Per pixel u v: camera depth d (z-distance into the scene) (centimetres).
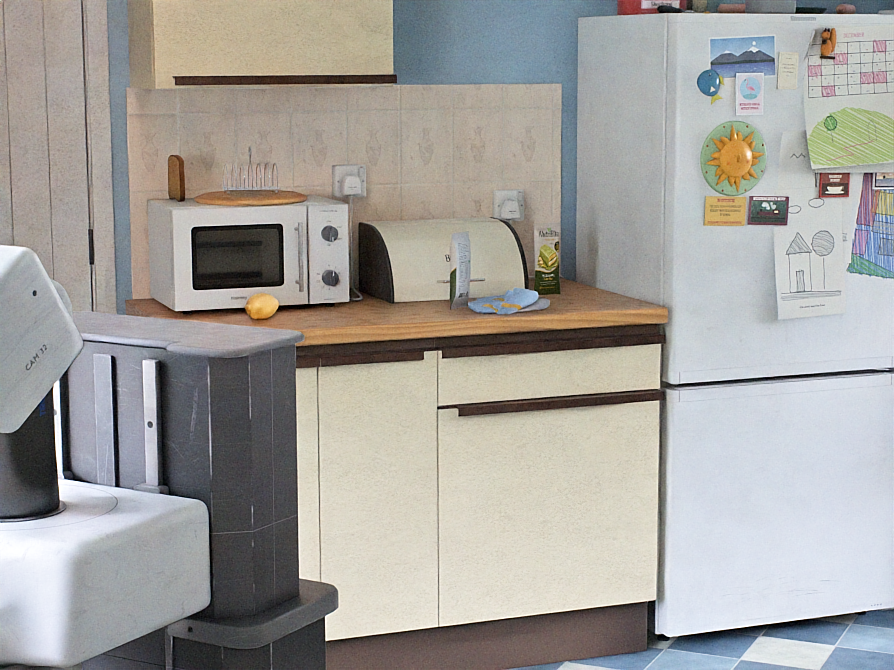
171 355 125.3
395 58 474.7
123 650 130.6
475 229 466.4
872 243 464.2
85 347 129.2
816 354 463.1
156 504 122.9
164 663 128.7
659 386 456.0
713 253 447.8
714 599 462.9
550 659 452.6
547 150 493.5
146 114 452.4
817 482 469.0
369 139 474.6
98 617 114.8
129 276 457.8
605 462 444.3
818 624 483.8
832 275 459.8
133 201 454.5
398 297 450.2
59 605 112.9
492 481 433.9
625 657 457.8
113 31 447.2
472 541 434.4
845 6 472.4
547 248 462.0
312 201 443.8
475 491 432.7
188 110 456.1
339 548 422.2
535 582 442.2
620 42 465.0
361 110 472.6
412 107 477.6
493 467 433.5
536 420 435.8
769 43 444.7
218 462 124.9
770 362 458.4
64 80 444.9
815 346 462.6
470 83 483.4
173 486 126.8
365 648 433.8
